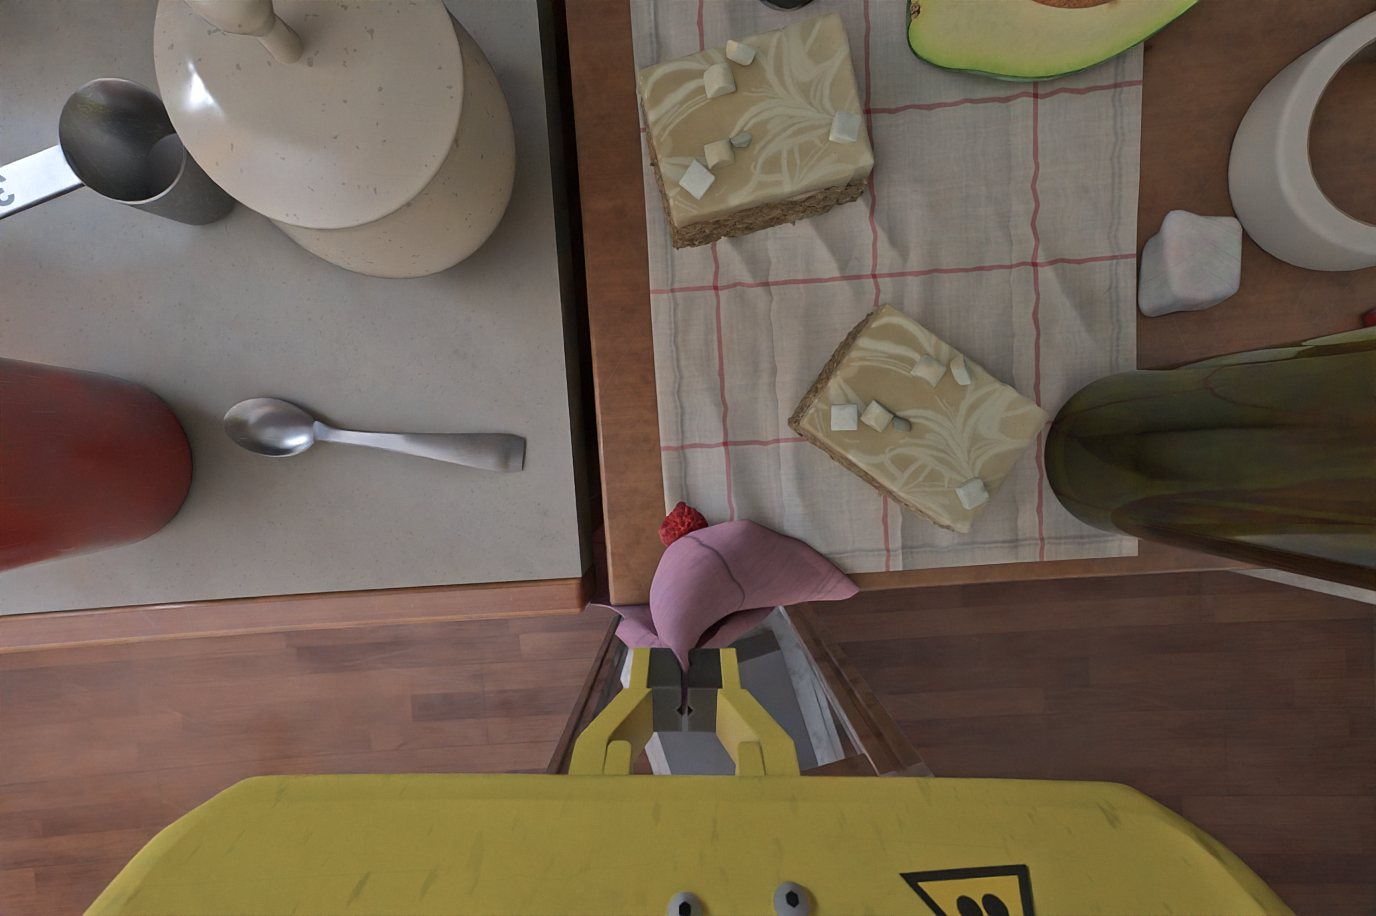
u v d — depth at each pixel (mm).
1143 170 228
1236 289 212
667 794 102
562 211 250
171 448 228
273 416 237
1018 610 1158
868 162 194
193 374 238
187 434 239
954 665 1166
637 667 144
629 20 227
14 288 237
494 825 97
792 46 191
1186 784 1175
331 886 88
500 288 234
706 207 195
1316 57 208
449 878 89
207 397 238
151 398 231
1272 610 1151
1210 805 1177
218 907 87
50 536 194
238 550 242
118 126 220
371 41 152
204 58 153
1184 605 1153
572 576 241
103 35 230
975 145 227
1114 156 227
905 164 228
